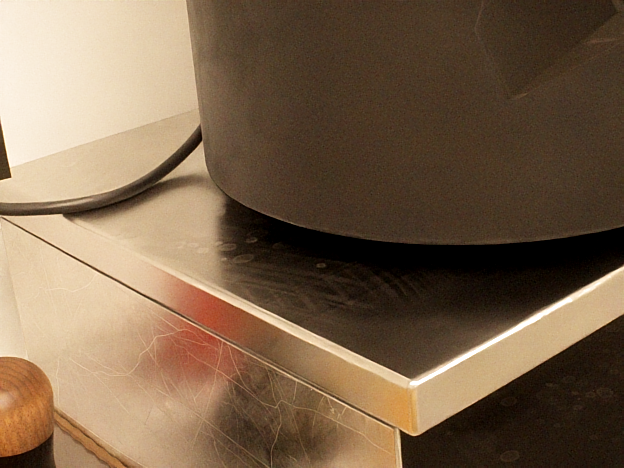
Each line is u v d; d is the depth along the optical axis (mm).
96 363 514
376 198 392
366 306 386
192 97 665
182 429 465
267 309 390
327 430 380
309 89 390
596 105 372
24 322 571
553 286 387
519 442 522
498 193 381
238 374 414
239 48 407
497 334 360
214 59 426
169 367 456
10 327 621
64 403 563
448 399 348
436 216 387
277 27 389
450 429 538
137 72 637
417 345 357
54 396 571
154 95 648
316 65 384
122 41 626
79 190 519
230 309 403
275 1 385
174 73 653
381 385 347
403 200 389
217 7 412
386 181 388
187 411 456
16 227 540
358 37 372
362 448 367
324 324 376
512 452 515
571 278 391
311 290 401
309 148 399
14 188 531
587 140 376
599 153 378
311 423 386
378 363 349
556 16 118
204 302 416
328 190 401
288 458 406
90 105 622
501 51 128
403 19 364
